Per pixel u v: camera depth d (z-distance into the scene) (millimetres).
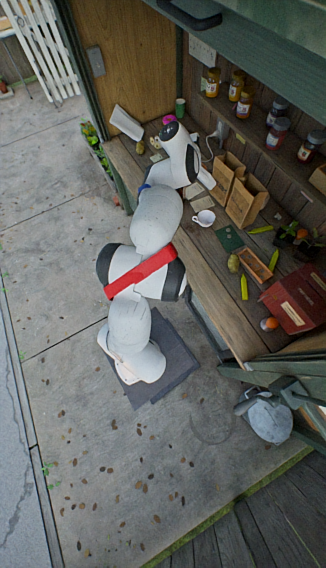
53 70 2952
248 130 967
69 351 1801
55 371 1745
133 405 920
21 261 2204
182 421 1542
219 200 1224
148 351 645
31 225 2387
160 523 1336
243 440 1471
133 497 1395
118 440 1525
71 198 2506
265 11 198
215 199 1251
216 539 1179
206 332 1542
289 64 229
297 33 184
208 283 1045
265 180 1220
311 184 816
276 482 1310
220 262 1086
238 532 1136
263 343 916
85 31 1071
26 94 3521
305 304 758
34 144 2970
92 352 1784
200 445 1478
